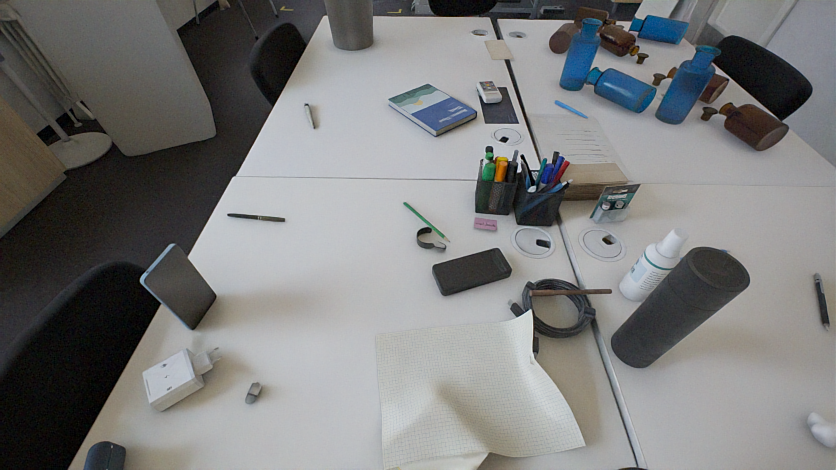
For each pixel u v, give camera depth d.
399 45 1.495
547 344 0.626
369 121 1.105
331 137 1.047
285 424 0.540
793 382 0.569
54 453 0.529
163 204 1.898
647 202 0.844
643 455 0.502
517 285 0.707
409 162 0.970
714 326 0.633
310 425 0.539
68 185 1.995
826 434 0.499
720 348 0.606
